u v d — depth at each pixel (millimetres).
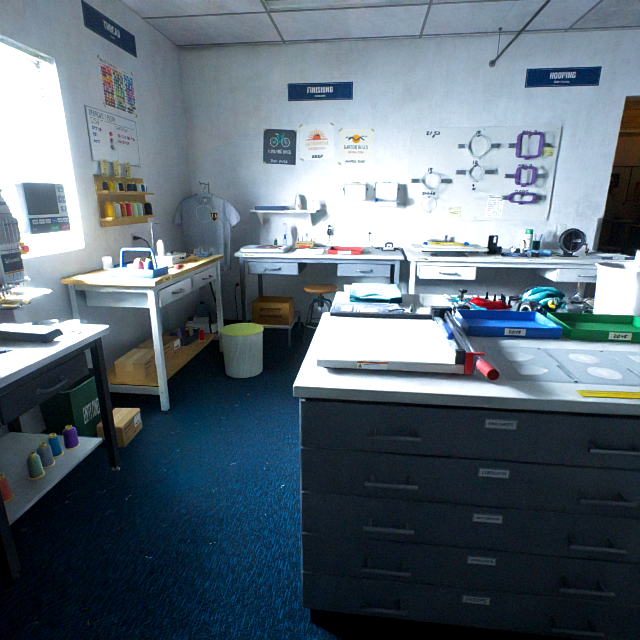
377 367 1147
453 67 3699
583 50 3552
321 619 1378
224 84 3959
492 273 4158
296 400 2907
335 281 4368
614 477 1060
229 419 2656
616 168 9670
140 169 3328
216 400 2906
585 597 1173
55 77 2424
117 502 1929
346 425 1109
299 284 4423
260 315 3951
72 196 2614
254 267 3738
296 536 1736
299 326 4490
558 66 3605
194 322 4150
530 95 3690
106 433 2078
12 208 2198
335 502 1182
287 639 1330
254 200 4232
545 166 3823
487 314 1652
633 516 1085
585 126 3707
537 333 1431
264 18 3281
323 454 1143
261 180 4168
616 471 1055
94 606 1437
